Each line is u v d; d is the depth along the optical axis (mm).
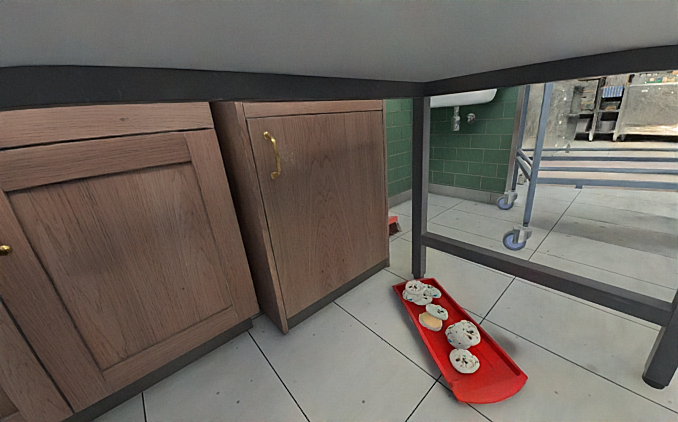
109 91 332
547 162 1494
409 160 1985
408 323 868
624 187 1012
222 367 765
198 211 666
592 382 640
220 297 753
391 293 1019
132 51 281
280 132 702
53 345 523
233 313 783
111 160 528
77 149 492
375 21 256
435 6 231
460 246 891
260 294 943
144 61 325
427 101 846
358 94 631
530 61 570
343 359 759
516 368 665
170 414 648
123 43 254
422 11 240
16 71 273
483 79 690
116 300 589
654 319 577
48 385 528
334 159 847
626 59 497
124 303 600
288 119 709
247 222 808
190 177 638
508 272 794
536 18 282
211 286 729
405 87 752
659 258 1100
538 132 1049
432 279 1042
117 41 247
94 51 267
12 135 431
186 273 678
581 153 3392
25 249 470
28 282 481
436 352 743
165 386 721
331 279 955
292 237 799
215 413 643
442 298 962
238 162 710
